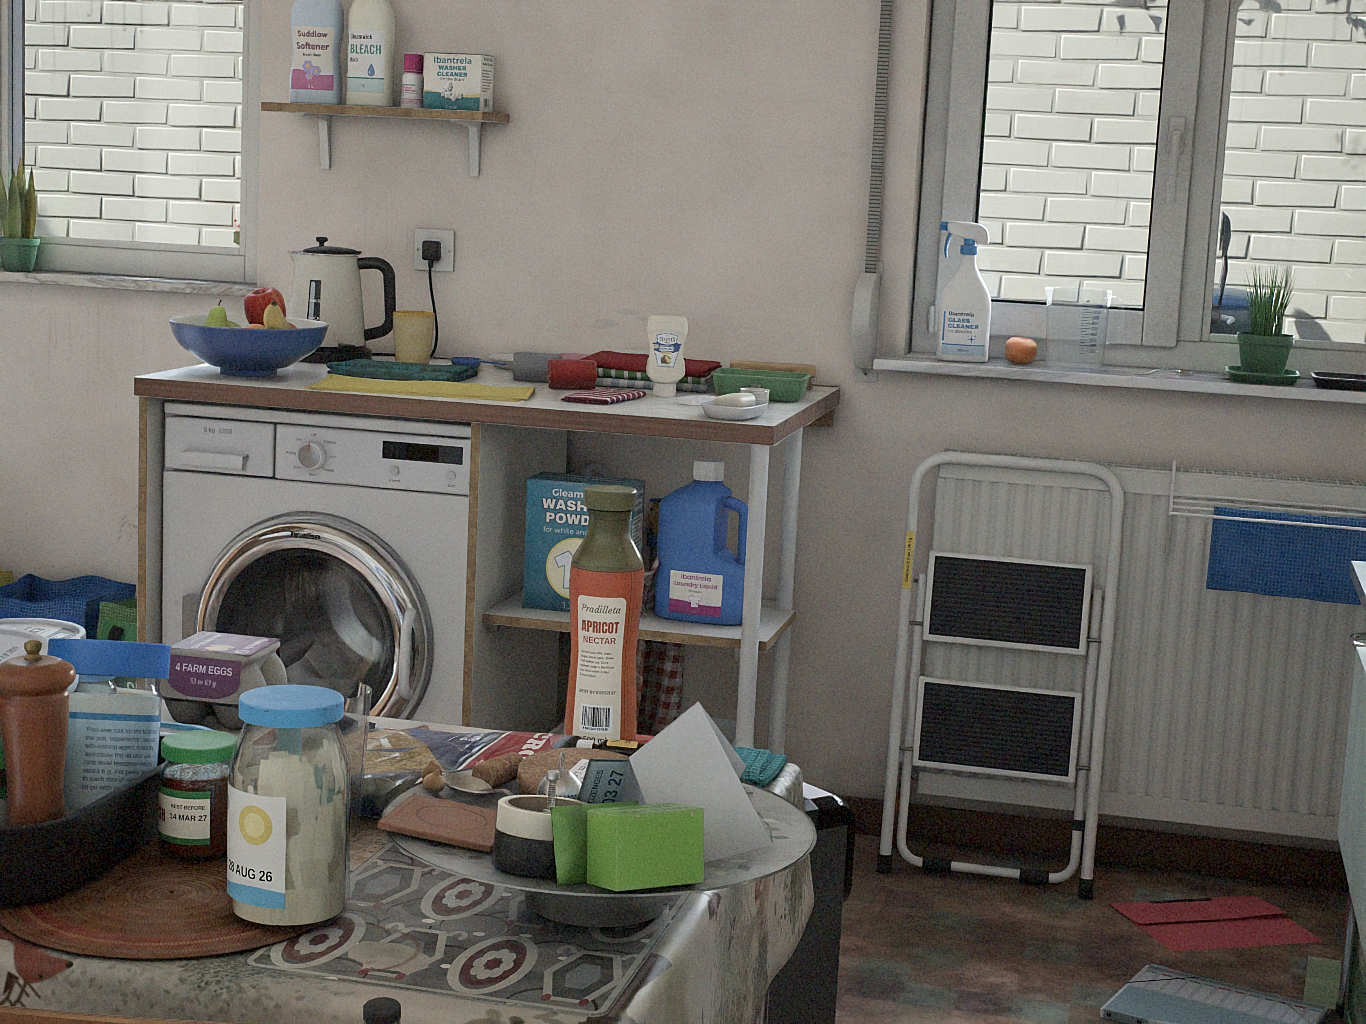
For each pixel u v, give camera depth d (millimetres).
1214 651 3979
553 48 4218
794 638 4279
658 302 4243
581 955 1476
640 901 1515
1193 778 4017
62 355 4565
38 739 1505
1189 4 3972
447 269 4326
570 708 1867
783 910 1909
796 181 4144
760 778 1892
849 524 4219
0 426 4624
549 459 4082
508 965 1451
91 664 1633
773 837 1558
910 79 4065
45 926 1474
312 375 3936
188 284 4436
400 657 3715
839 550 4231
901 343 4143
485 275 4319
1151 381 3920
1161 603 3985
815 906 2829
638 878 1406
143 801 1629
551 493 3774
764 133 4145
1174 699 4009
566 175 4249
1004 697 3999
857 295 4038
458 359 4141
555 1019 1367
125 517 4586
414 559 3779
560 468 4161
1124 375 3940
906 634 4041
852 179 4118
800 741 4307
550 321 4301
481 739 1865
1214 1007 3439
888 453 4180
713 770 1510
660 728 3905
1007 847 4227
